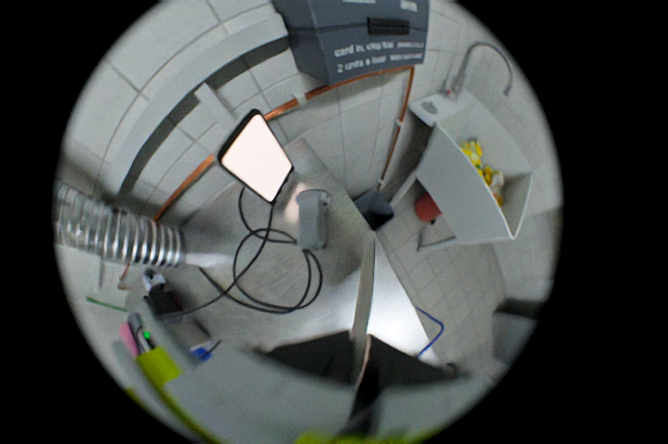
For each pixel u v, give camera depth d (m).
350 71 0.155
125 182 0.167
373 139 0.526
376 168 0.775
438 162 0.441
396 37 0.105
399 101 0.386
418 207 1.015
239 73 0.170
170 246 0.247
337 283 0.206
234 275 0.236
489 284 0.657
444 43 0.154
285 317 0.207
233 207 0.284
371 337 0.067
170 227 0.275
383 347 0.053
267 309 0.216
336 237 0.225
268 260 0.239
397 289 0.183
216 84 0.166
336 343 0.058
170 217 0.331
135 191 0.200
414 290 0.914
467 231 0.420
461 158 0.317
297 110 0.295
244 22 0.093
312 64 0.156
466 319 0.655
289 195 0.262
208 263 0.265
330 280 0.210
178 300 0.260
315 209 0.170
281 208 0.258
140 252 0.174
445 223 0.977
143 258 0.180
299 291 0.215
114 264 0.229
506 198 0.332
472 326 0.595
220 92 0.182
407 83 0.318
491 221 0.269
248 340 0.205
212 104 0.173
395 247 1.048
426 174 0.556
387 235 1.088
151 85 0.093
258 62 0.168
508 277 0.512
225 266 0.254
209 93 0.155
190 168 0.268
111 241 0.111
